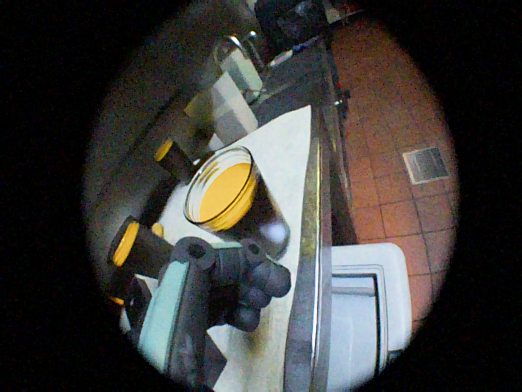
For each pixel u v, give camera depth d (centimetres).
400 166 109.9
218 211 14.3
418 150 107.6
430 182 93.4
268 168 29.0
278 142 31.7
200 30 85.8
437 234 78.8
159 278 6.3
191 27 79.9
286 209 22.8
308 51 103.4
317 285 16.3
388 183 109.1
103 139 43.8
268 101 92.6
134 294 28.4
